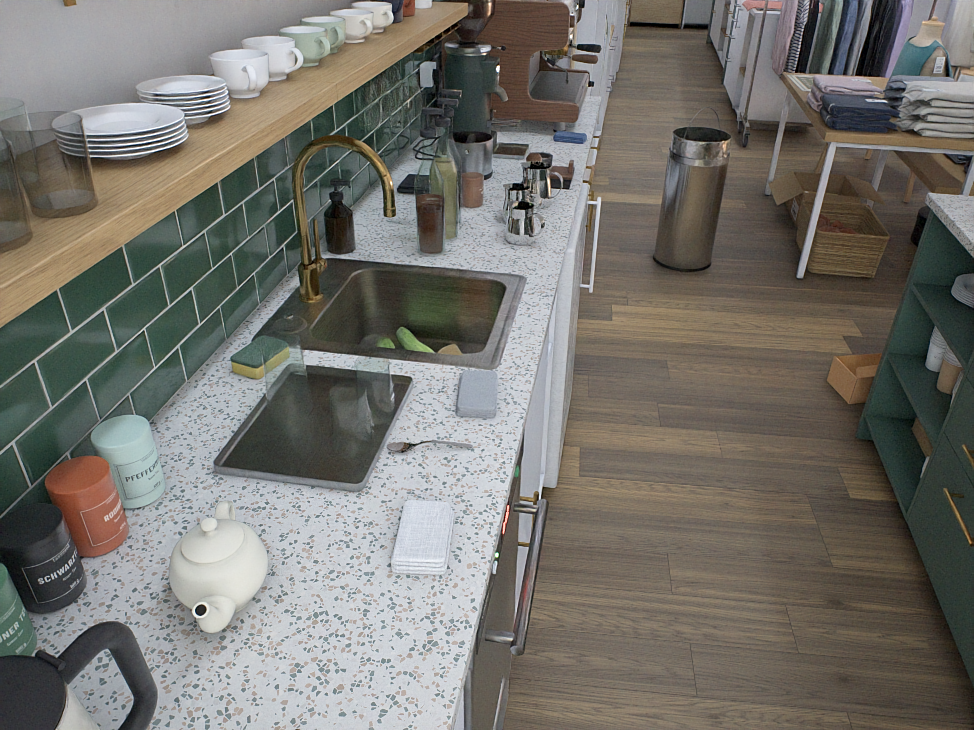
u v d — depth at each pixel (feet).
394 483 3.775
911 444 8.403
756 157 18.770
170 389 4.330
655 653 6.501
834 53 18.551
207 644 2.958
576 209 7.438
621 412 9.500
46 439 3.384
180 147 3.187
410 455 3.963
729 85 23.192
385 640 2.988
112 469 3.454
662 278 12.809
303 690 2.796
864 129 11.489
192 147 3.190
